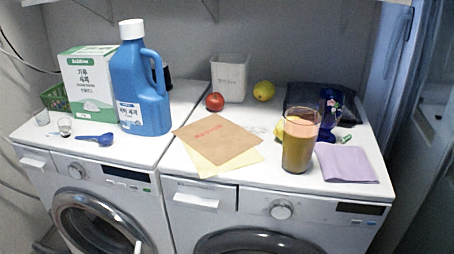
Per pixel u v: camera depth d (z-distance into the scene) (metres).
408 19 0.789
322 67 1.108
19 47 1.156
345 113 0.815
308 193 0.638
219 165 0.697
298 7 1.005
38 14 1.231
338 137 0.801
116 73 0.722
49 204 0.994
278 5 1.019
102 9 1.182
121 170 0.743
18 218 1.239
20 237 1.248
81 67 0.789
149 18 1.162
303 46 1.082
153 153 0.744
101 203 0.838
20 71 1.189
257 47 1.130
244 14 1.069
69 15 1.232
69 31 1.281
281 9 1.025
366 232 0.674
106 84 0.801
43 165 0.821
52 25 1.283
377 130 1.059
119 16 1.185
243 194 0.682
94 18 1.215
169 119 0.827
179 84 1.142
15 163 1.216
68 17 1.239
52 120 0.905
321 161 0.689
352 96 0.917
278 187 0.648
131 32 0.672
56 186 0.903
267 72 1.177
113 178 0.773
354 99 1.022
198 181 0.698
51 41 1.337
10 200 1.187
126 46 0.694
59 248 1.369
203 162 0.710
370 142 0.776
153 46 1.230
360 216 0.638
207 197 0.718
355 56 1.048
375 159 0.707
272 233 0.731
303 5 0.997
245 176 0.665
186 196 0.725
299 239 0.755
